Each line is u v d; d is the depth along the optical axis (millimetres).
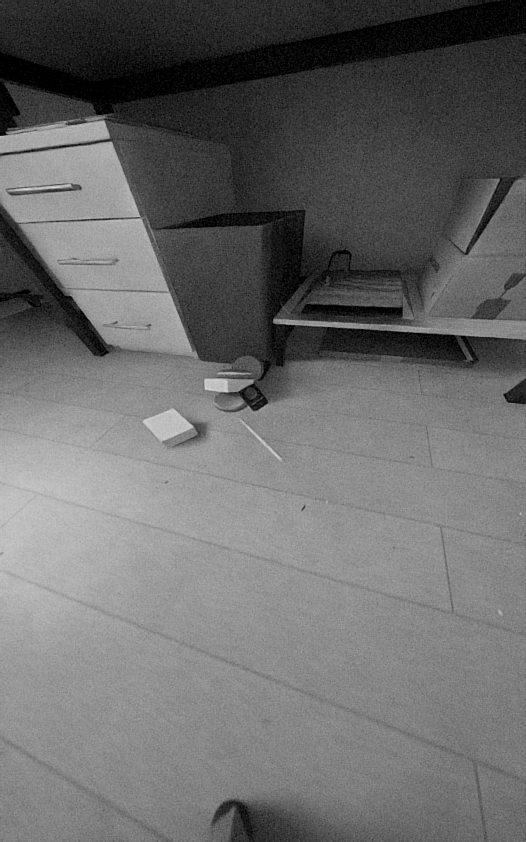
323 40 534
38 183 498
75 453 575
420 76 578
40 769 258
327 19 479
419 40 508
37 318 1251
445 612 333
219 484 496
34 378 829
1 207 1106
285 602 350
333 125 672
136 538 426
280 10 446
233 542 413
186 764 256
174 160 541
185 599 359
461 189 573
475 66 551
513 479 471
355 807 233
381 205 785
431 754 252
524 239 444
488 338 870
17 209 555
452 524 416
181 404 688
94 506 474
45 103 779
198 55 576
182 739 267
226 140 748
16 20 425
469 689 283
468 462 503
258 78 605
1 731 278
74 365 879
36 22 433
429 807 231
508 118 596
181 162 560
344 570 375
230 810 224
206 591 365
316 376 753
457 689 283
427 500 449
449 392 667
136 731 273
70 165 458
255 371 712
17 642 333
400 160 696
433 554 385
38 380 818
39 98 772
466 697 279
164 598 361
